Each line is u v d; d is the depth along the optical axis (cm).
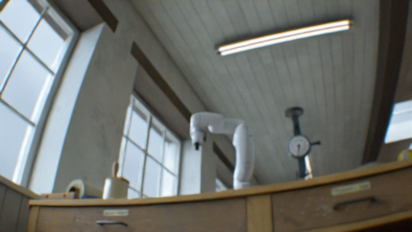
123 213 95.8
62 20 208.7
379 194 68.9
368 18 270.8
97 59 206.8
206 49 324.6
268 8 273.2
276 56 331.0
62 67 203.9
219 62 342.2
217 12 280.0
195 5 272.7
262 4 269.4
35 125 172.8
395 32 248.9
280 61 337.7
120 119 223.6
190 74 361.2
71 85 190.1
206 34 305.5
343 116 434.2
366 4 255.6
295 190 79.3
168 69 324.8
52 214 107.8
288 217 76.0
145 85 293.1
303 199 77.0
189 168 364.6
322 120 445.1
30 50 175.6
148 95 307.3
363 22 276.4
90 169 180.1
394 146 524.8
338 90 379.5
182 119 346.2
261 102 408.3
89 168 179.4
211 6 273.7
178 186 353.7
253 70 352.7
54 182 148.0
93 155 185.8
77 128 175.8
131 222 92.8
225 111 428.7
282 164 587.6
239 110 425.9
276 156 555.5
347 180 75.4
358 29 285.7
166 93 309.6
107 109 209.9
